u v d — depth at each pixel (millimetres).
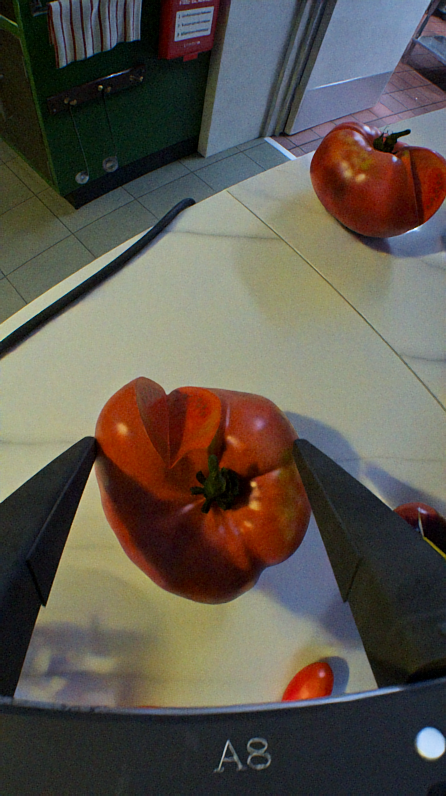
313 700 70
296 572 241
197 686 213
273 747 52
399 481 270
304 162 332
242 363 267
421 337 305
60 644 203
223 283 279
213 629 223
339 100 1597
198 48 941
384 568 96
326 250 307
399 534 111
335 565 119
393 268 318
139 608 218
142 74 943
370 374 285
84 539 221
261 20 961
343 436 269
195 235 285
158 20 806
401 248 327
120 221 1323
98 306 256
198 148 1469
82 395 240
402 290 314
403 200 259
